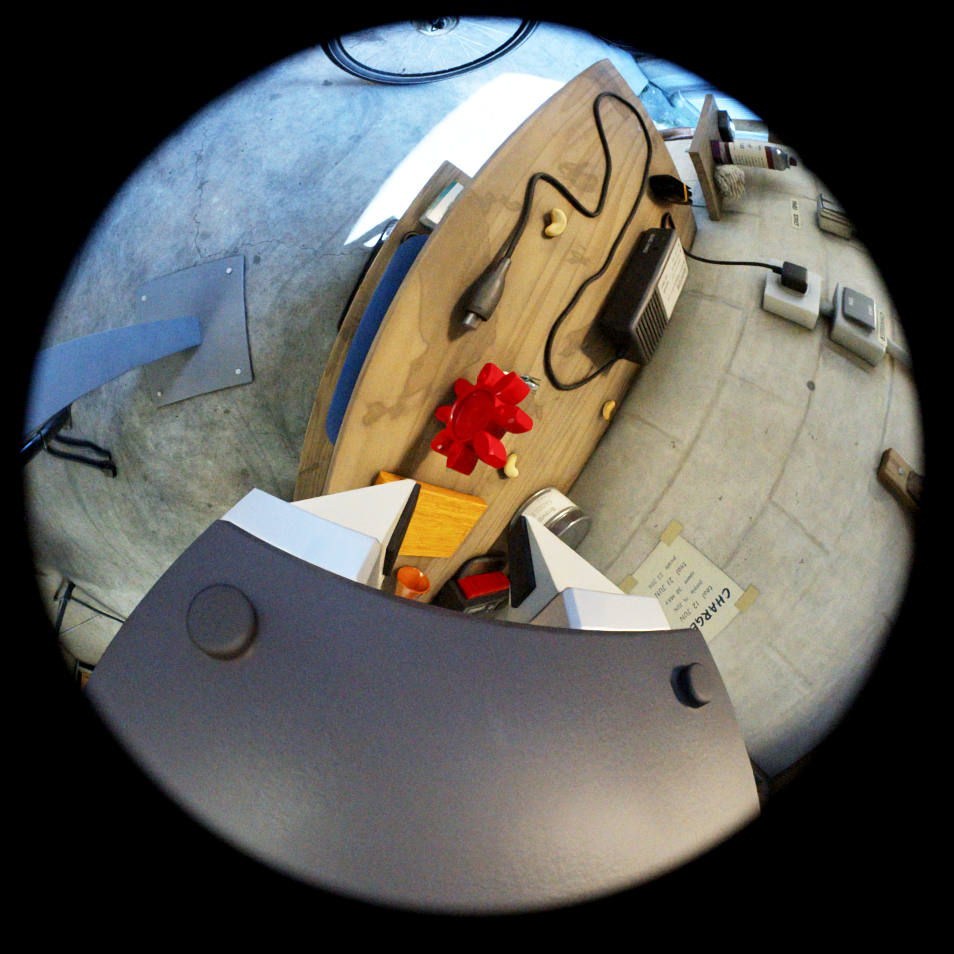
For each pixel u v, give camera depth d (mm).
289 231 483
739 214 144
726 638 169
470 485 266
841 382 84
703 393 249
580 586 51
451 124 417
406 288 137
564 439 309
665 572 256
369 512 53
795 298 107
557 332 215
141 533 562
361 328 339
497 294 149
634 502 310
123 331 148
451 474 244
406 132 396
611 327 217
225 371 607
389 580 284
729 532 205
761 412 185
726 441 222
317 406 537
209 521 804
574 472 368
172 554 714
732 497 209
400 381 171
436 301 151
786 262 92
